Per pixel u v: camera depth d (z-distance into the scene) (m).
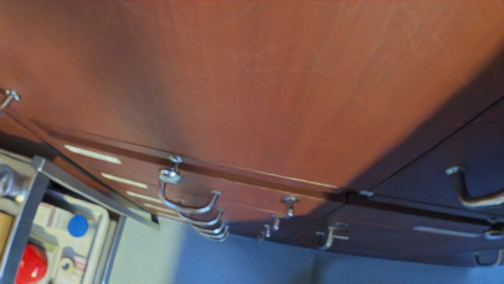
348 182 0.312
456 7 0.098
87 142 0.407
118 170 0.499
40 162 0.412
